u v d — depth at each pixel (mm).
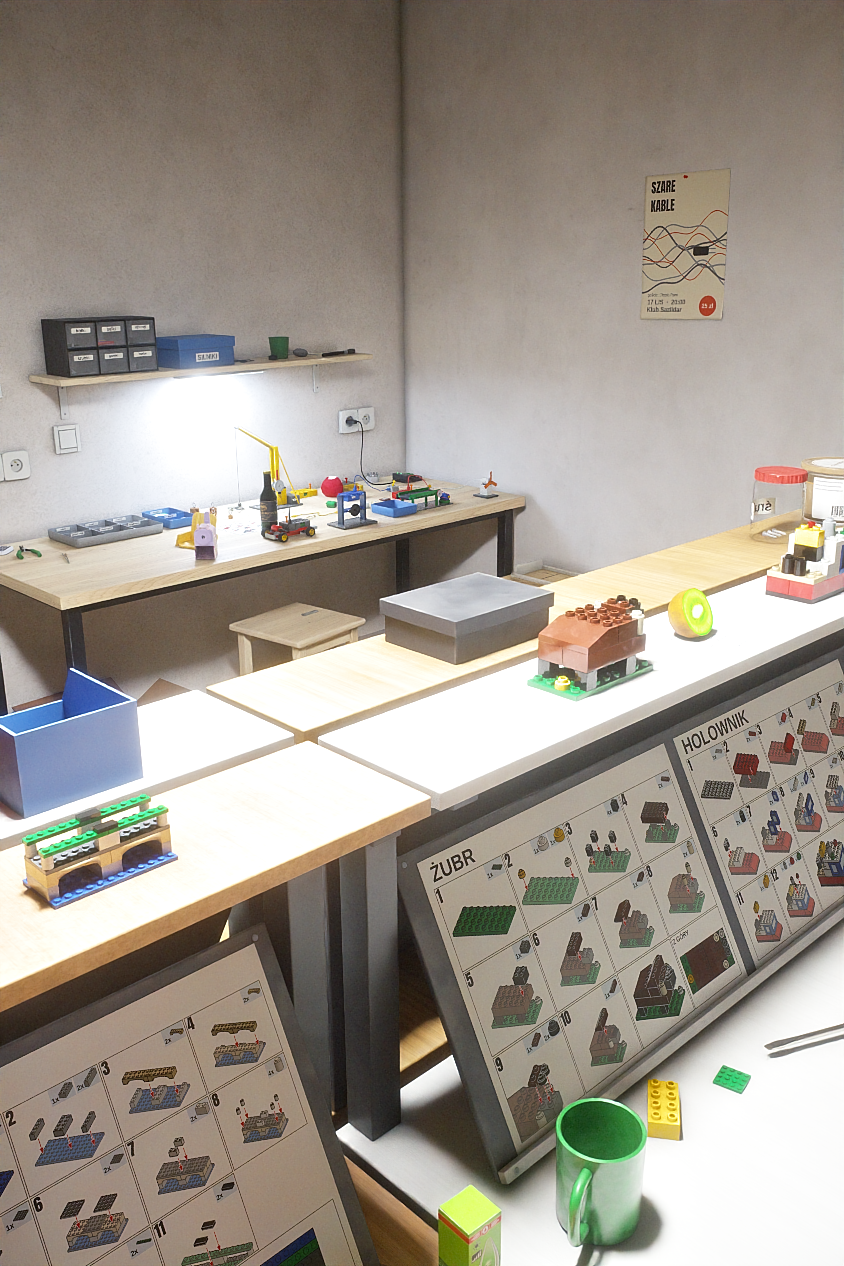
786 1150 1163
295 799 930
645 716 1131
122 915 770
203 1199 937
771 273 3334
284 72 3851
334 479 4138
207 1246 930
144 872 821
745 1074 1261
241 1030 993
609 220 3687
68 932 751
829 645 1848
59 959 723
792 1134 1183
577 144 3710
